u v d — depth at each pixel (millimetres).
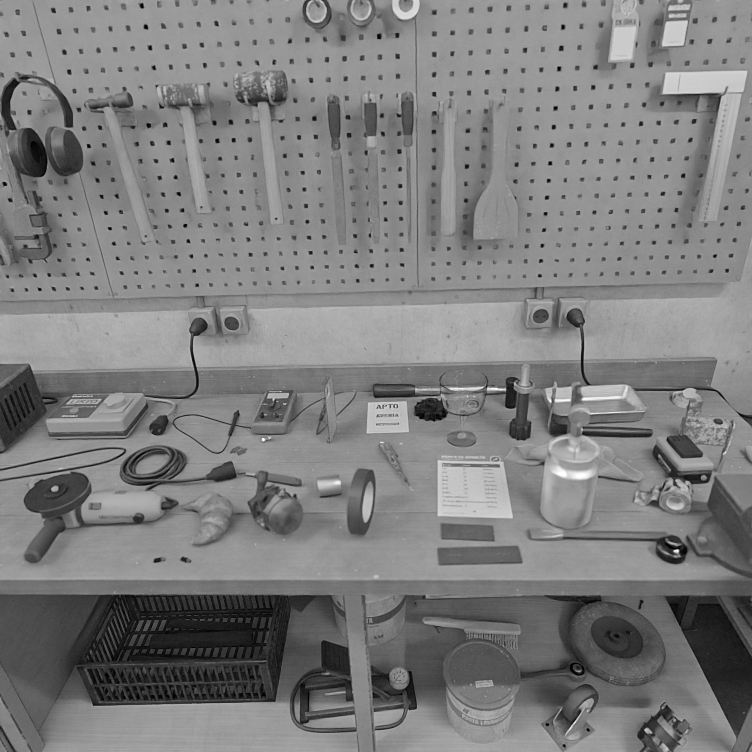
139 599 1865
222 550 1080
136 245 1424
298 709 1516
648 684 1538
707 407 1460
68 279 1473
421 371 1568
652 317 1511
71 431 1426
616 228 1361
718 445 1312
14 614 1413
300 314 1545
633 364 1534
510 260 1454
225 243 1413
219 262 1437
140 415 1499
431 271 1427
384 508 1167
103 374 1610
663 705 1386
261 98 1198
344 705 1521
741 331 1520
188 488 1251
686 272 1404
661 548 1009
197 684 1506
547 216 1354
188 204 1372
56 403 1619
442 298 1509
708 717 1454
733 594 986
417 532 1101
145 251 1431
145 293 1484
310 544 1084
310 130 1285
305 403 1562
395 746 1422
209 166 1329
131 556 1075
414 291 1502
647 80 1213
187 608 1825
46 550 1059
